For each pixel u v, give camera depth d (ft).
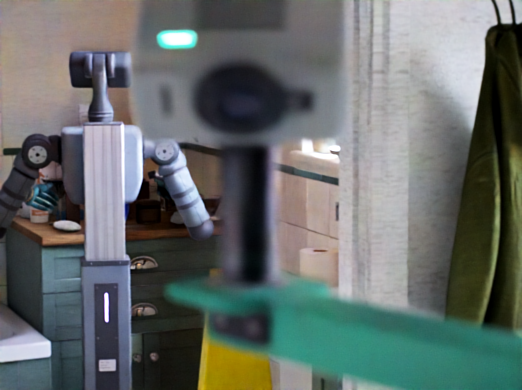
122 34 16.533
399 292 7.391
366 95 7.252
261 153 2.183
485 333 1.896
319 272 12.537
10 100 16.110
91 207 13.107
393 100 7.250
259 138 2.006
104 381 13.274
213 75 1.904
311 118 1.974
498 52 7.104
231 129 1.980
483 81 7.200
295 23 1.961
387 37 7.201
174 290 2.229
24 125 16.205
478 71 7.490
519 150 7.149
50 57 16.233
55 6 16.189
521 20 7.556
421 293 7.508
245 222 2.191
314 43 1.932
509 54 7.077
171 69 1.915
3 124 16.110
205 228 13.930
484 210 7.096
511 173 7.125
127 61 13.540
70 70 13.547
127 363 13.295
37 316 14.948
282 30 1.951
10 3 15.987
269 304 2.142
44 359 14.239
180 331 15.361
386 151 7.273
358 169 7.380
